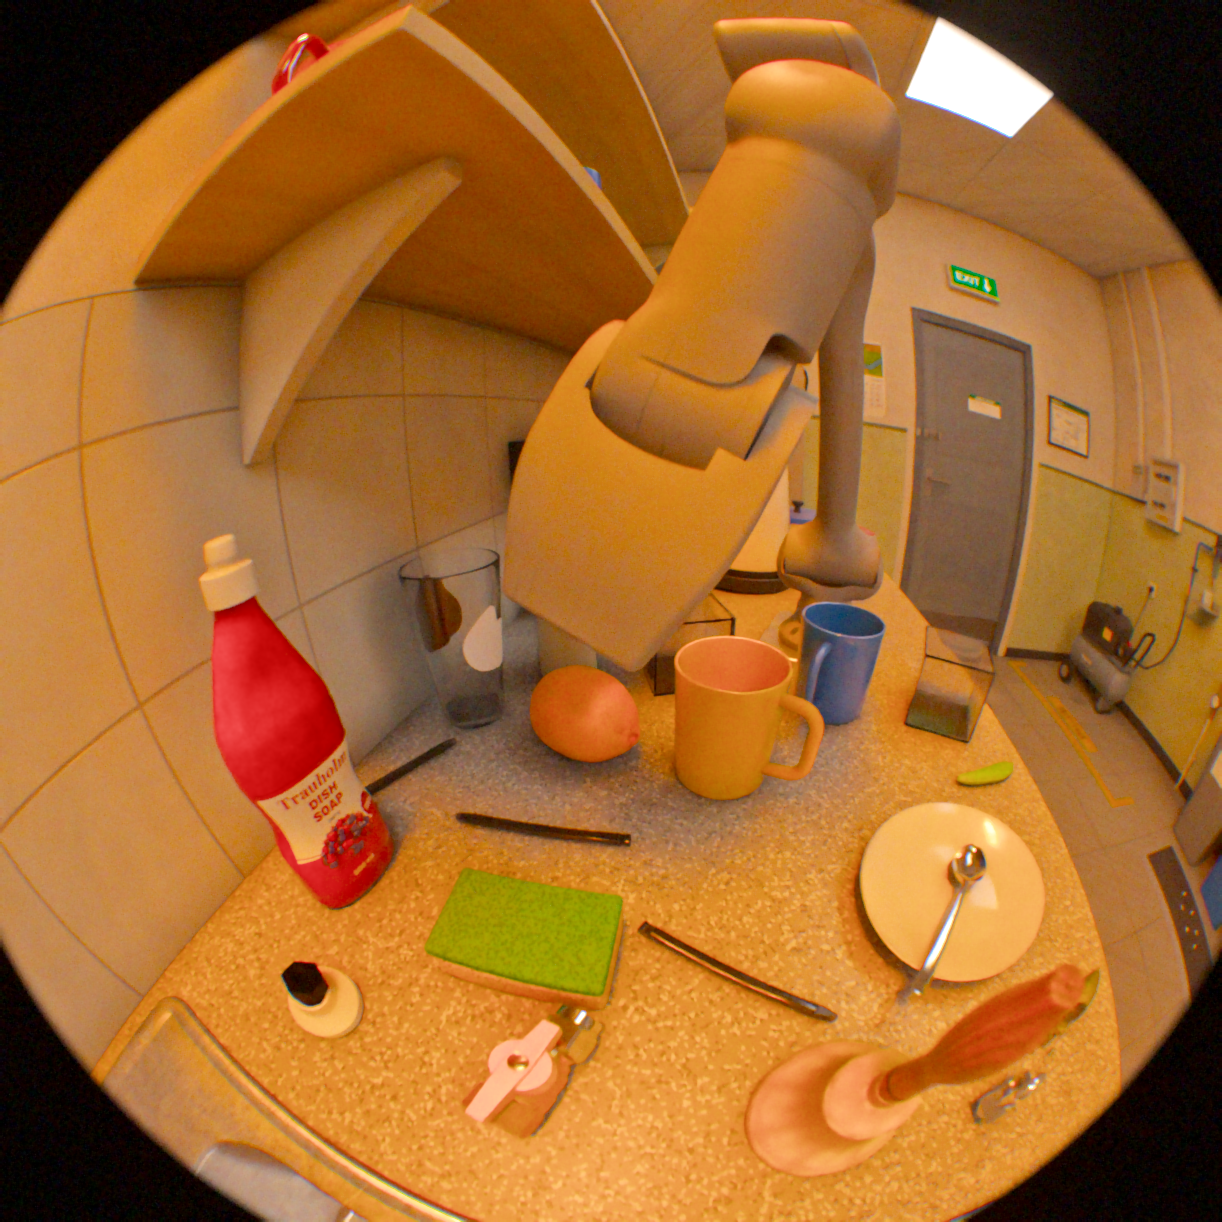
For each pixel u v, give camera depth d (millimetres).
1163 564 1032
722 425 128
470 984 178
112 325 74
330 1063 109
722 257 105
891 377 1852
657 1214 53
